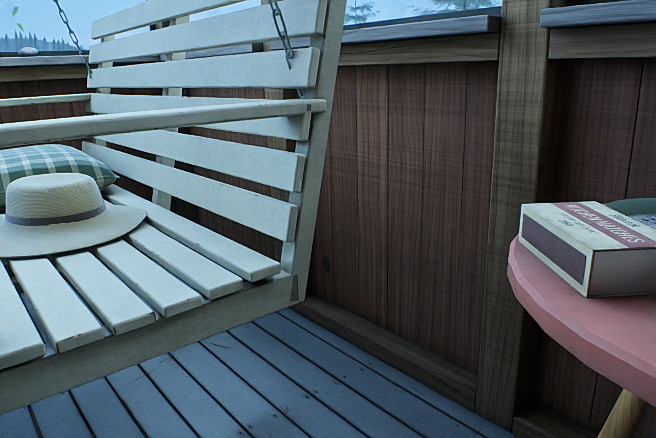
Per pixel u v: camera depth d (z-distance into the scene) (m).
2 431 1.041
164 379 1.217
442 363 1.169
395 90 1.130
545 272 0.386
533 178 0.843
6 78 1.571
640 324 0.303
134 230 0.950
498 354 0.978
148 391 1.172
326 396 1.137
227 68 0.890
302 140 0.730
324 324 1.433
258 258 0.770
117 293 0.689
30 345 0.547
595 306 0.329
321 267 1.501
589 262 0.335
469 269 1.073
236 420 1.072
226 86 0.894
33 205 0.885
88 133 0.539
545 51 0.780
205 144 0.950
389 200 1.220
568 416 0.960
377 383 1.180
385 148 1.191
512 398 0.974
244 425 1.049
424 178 1.118
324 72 0.743
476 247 1.047
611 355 0.281
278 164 0.766
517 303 0.920
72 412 1.101
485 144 0.978
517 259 0.414
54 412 1.102
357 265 1.367
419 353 1.214
